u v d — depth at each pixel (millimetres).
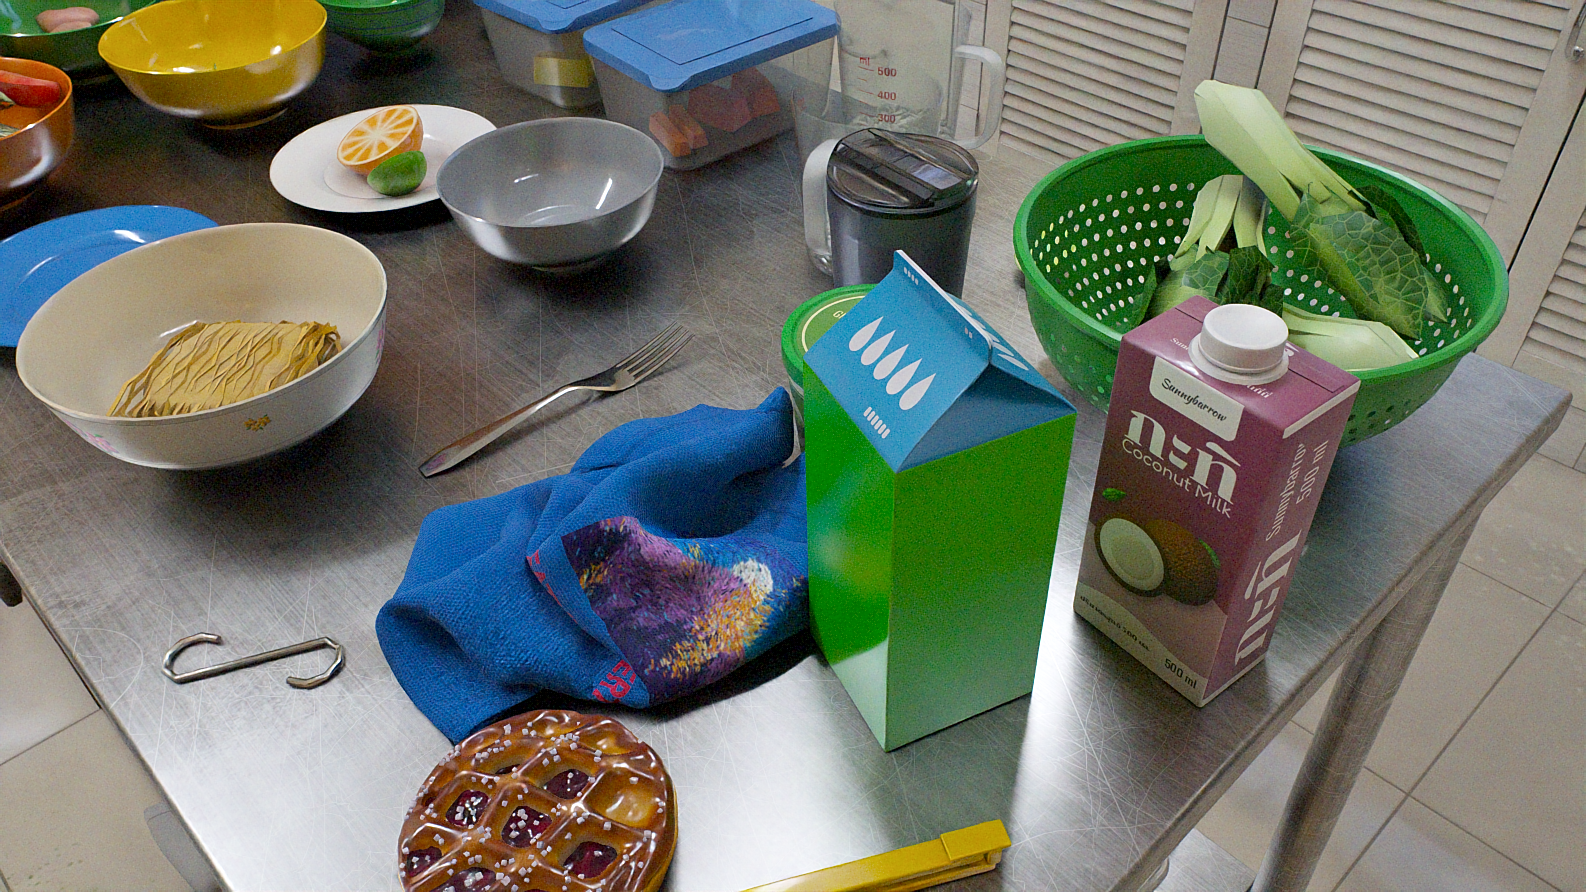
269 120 1015
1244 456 459
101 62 1041
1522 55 1617
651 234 865
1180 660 540
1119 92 2093
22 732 1543
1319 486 490
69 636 596
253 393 656
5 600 731
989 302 790
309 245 735
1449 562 771
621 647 545
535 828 476
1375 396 577
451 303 805
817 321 637
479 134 957
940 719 533
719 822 508
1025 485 460
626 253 847
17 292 815
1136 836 498
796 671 566
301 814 517
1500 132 1680
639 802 488
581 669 550
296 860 501
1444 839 1379
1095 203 880
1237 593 496
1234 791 1429
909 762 527
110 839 1424
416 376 746
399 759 536
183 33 1044
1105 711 545
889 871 475
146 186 935
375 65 1095
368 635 590
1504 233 1733
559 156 881
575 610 551
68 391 668
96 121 1020
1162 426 487
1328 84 1818
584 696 548
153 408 651
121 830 1433
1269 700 548
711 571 567
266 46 1064
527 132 870
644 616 558
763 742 537
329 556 631
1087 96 2145
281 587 616
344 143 926
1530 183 1678
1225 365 460
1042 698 551
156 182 939
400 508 657
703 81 883
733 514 636
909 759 529
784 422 643
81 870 1396
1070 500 648
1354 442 610
